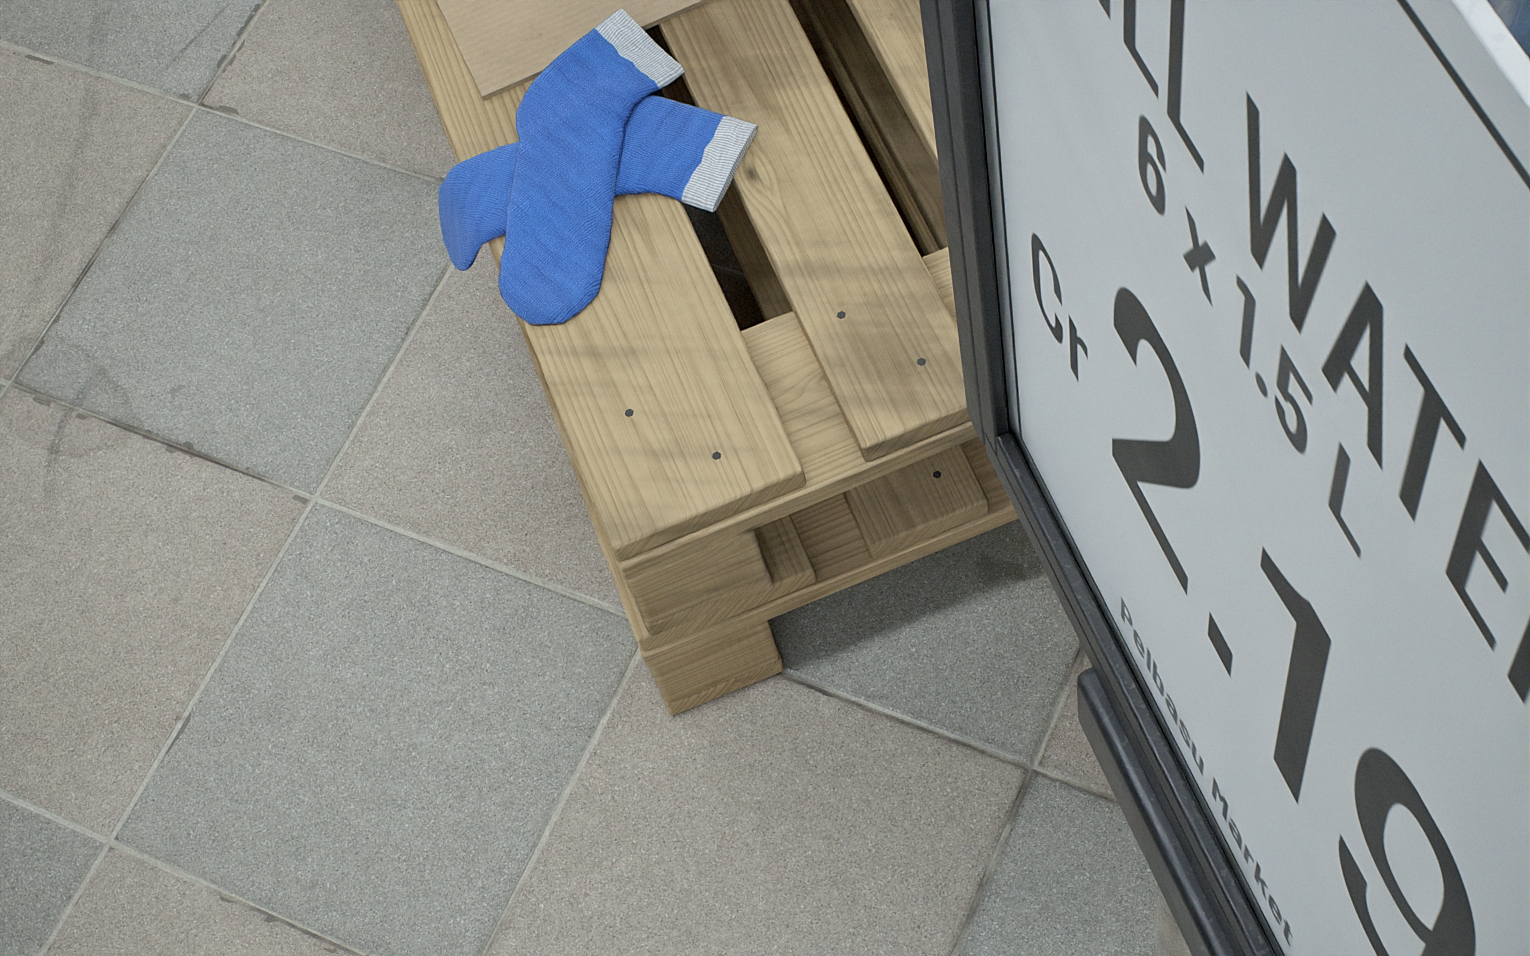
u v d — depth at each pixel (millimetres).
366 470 1888
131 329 1998
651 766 1718
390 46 2112
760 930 1642
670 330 1561
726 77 1662
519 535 1835
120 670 1832
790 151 1620
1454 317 235
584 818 1706
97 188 2083
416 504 1864
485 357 1925
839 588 1648
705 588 1571
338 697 1789
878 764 1690
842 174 1603
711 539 1514
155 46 2157
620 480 1509
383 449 1896
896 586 1759
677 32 1690
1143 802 495
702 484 1498
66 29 2186
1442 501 260
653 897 1667
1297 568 331
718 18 1690
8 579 1891
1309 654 344
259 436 1922
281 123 2087
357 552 1851
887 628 1743
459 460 1879
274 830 1742
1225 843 469
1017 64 381
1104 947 1597
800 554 1623
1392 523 280
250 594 1848
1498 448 237
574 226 1603
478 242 1626
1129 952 1593
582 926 1665
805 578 1621
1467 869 307
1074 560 501
